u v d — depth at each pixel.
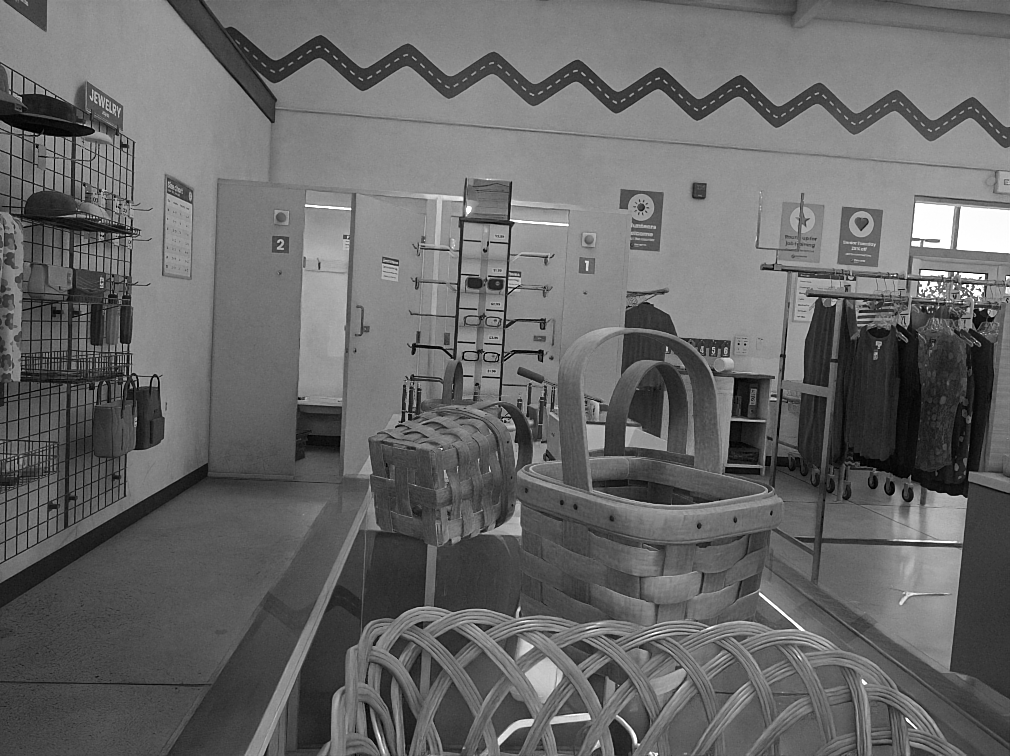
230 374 5.340
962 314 3.693
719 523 0.466
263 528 4.152
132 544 3.735
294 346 5.365
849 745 0.347
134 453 4.065
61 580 3.194
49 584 3.141
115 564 3.432
